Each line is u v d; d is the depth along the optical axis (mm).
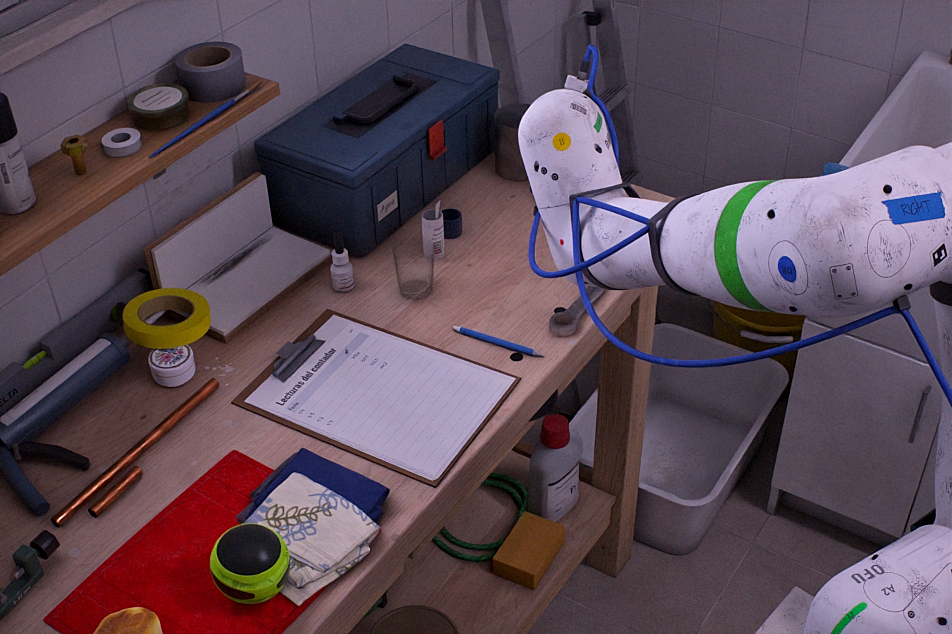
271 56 1882
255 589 1287
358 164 1777
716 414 2817
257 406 1589
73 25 1478
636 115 2919
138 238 1764
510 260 1841
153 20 1639
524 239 1884
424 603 2111
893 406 2209
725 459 2706
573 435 2210
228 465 1506
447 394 1601
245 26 1805
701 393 2814
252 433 1555
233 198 1787
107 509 1452
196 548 1399
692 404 2844
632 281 1302
